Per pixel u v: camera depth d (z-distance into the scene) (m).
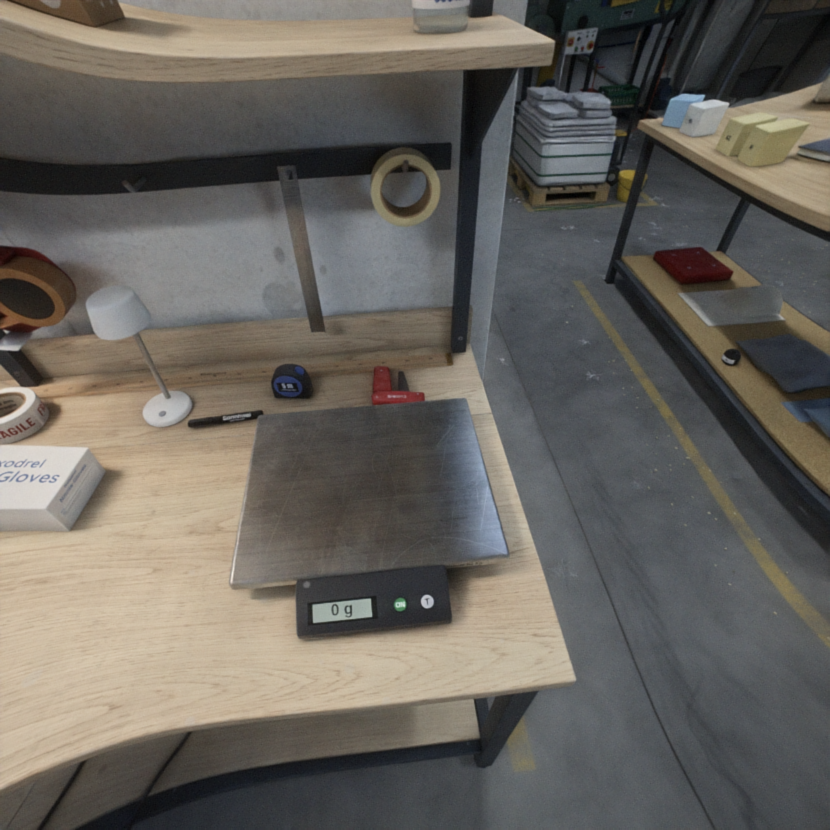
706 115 2.018
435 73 0.721
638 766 1.214
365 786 1.189
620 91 5.056
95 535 0.728
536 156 3.549
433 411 0.843
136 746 1.098
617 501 1.779
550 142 3.392
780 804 1.207
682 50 5.240
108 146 0.747
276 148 0.773
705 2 5.050
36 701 0.578
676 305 2.381
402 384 0.931
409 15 0.670
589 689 1.332
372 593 0.619
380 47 0.477
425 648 0.603
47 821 1.054
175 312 0.967
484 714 1.135
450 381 0.965
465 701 1.141
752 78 4.594
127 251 0.866
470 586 0.660
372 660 0.594
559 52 5.143
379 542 0.662
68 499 0.730
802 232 3.282
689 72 5.026
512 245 3.256
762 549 1.622
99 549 0.711
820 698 1.341
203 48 0.483
